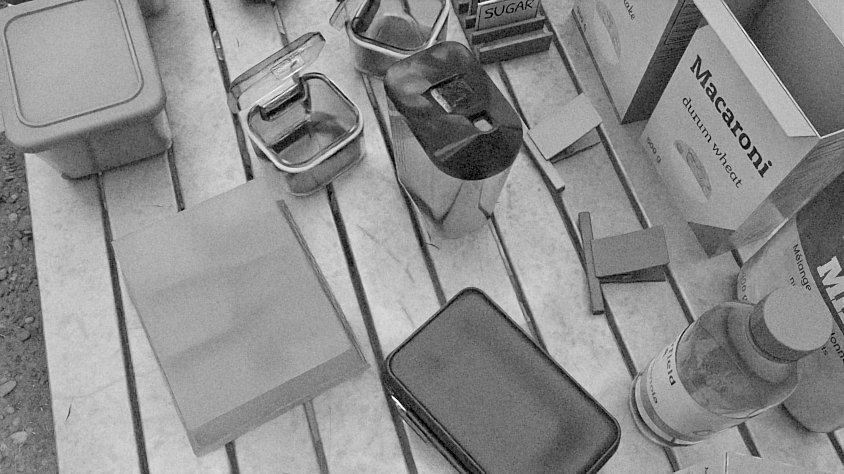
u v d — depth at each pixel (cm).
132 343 56.9
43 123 55.5
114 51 58.6
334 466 53.5
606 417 51.1
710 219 58.9
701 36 52.3
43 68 57.8
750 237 59.9
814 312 37.8
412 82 51.3
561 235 61.6
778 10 52.1
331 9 70.9
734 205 55.2
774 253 52.6
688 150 58.6
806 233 49.1
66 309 57.9
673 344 47.3
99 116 56.1
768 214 55.7
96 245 60.2
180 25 69.7
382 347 57.3
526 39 67.2
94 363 56.2
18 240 138.6
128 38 59.0
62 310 57.9
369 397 55.6
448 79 51.0
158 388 55.5
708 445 54.7
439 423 50.7
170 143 63.4
